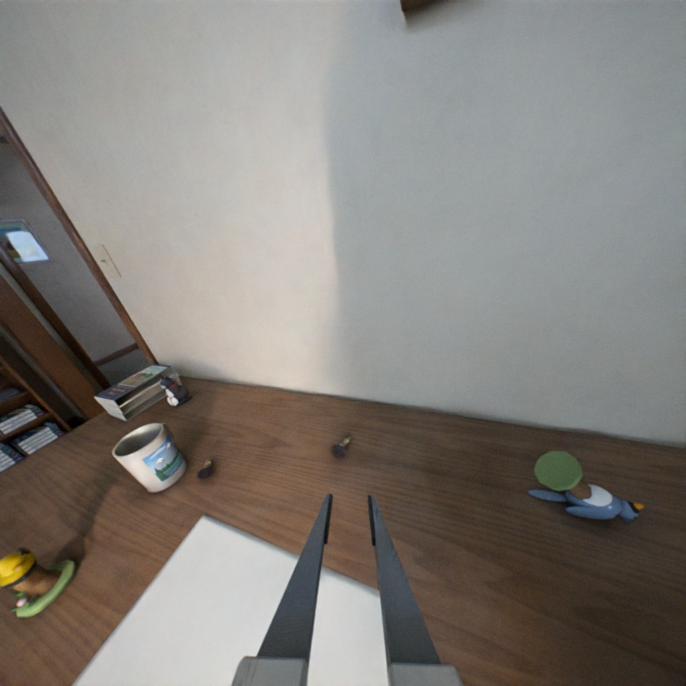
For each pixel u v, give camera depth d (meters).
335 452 0.525
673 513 0.370
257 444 0.603
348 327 0.608
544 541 0.361
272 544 0.404
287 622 0.087
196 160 0.527
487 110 0.343
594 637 0.278
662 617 0.284
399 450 0.533
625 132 0.311
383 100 0.375
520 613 0.301
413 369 0.604
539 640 0.281
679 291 0.368
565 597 0.308
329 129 0.418
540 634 0.285
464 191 0.397
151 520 0.467
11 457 1.501
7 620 0.361
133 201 0.644
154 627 0.333
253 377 0.851
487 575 0.336
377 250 0.491
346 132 0.411
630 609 0.293
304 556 0.113
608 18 0.276
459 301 0.485
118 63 0.483
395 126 0.386
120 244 0.745
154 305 0.841
